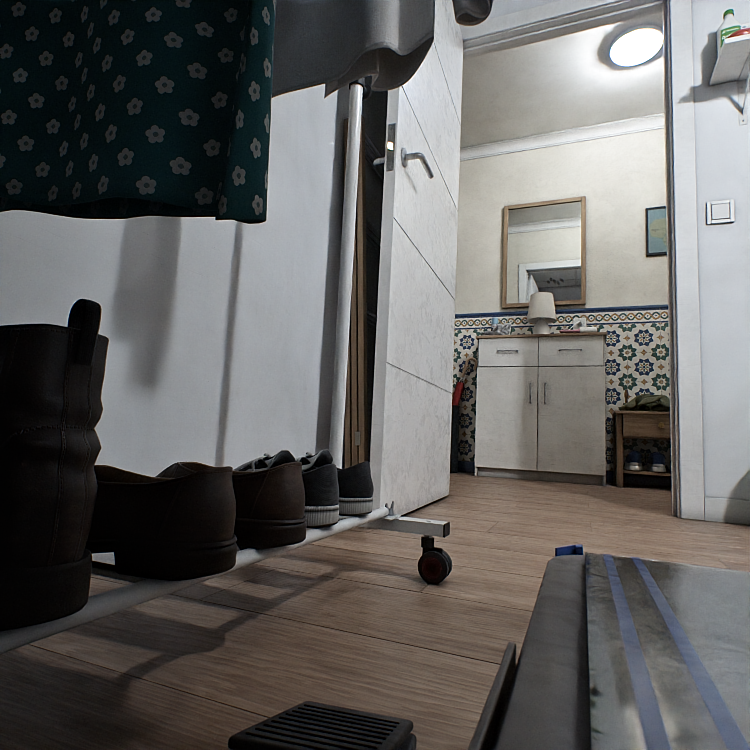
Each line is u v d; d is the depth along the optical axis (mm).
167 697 434
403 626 624
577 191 3702
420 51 775
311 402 1446
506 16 2240
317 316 1478
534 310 3503
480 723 136
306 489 636
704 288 1826
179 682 461
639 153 3574
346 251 958
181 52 427
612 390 3445
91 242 798
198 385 1021
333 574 840
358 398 1493
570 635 204
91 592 692
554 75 3181
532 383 3301
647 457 3315
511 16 2231
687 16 1955
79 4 487
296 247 1370
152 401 911
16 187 470
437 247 1856
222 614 635
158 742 372
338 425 920
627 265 3510
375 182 1891
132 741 372
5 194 468
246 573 822
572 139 3752
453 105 2110
